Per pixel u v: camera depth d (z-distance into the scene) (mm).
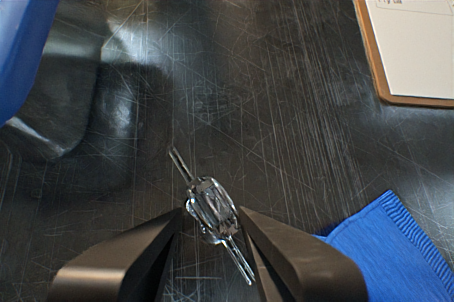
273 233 91
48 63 192
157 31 214
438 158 194
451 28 246
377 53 226
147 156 172
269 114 194
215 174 172
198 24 222
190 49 210
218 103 193
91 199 158
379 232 163
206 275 149
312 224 166
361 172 184
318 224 166
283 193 172
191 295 144
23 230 148
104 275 63
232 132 185
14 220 150
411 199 179
